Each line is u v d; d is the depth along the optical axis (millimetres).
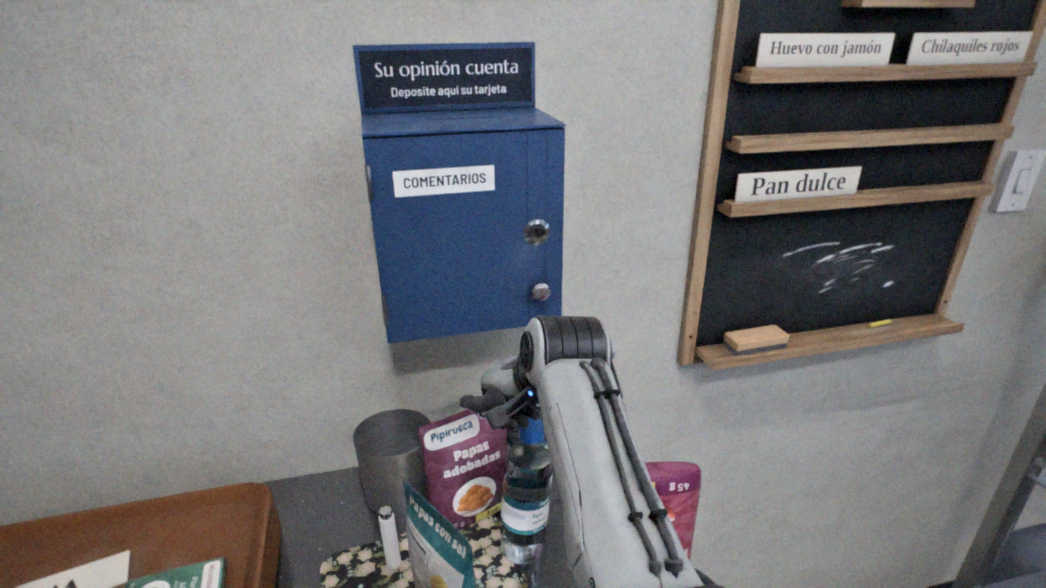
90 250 796
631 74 876
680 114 923
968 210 1138
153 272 829
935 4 888
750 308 1110
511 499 803
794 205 982
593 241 981
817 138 938
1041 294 1319
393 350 976
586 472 454
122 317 845
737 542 1432
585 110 883
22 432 880
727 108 925
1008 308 1312
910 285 1189
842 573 1613
